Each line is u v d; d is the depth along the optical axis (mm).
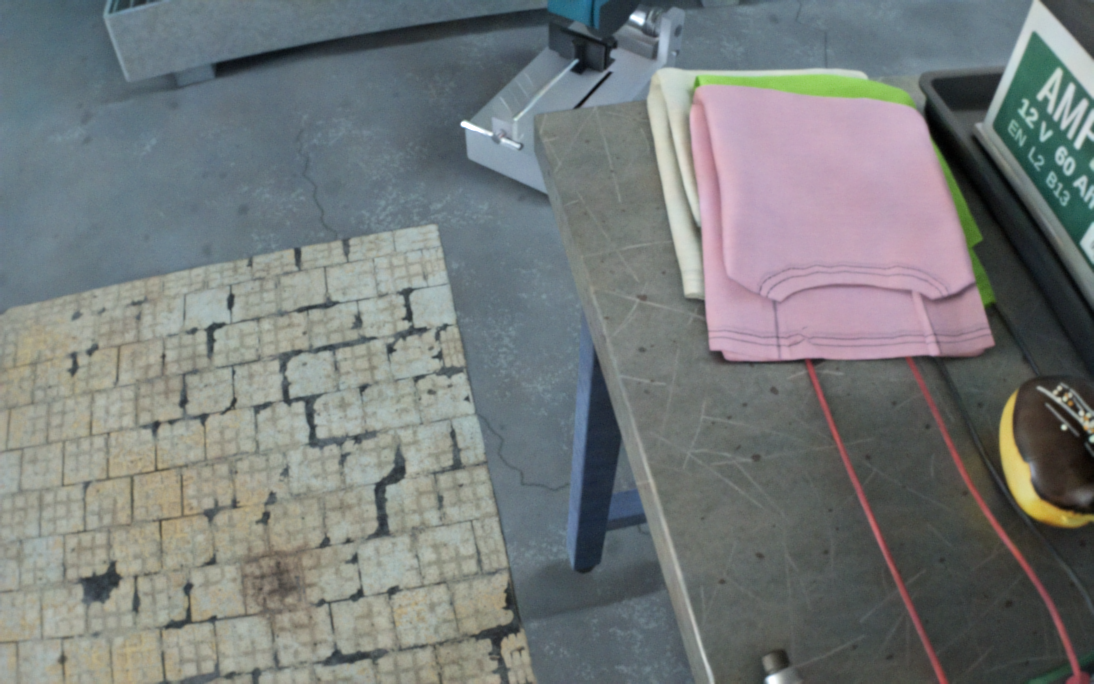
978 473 518
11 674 1238
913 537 495
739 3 2245
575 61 1887
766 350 562
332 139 1924
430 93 2011
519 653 1316
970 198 650
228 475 1470
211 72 2036
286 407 1546
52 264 1725
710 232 595
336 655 1303
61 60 2132
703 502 508
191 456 1486
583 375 929
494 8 2074
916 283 582
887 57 2143
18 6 2317
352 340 1628
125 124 1968
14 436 1492
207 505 1436
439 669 1299
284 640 1313
